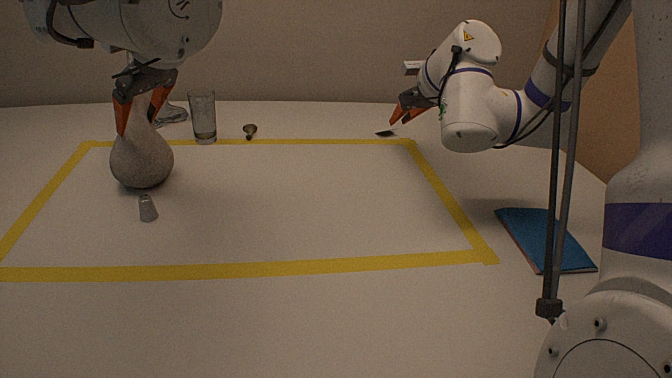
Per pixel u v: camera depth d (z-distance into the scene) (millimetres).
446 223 698
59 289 482
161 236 602
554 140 234
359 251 613
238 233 627
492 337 480
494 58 603
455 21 1172
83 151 827
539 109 568
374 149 947
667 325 125
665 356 122
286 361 432
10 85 1052
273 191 745
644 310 139
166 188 724
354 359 442
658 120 163
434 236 662
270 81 1203
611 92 954
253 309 495
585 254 619
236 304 499
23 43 990
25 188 680
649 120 172
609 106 965
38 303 456
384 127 1079
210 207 683
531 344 472
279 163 846
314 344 456
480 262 610
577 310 185
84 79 1093
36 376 369
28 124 940
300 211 695
